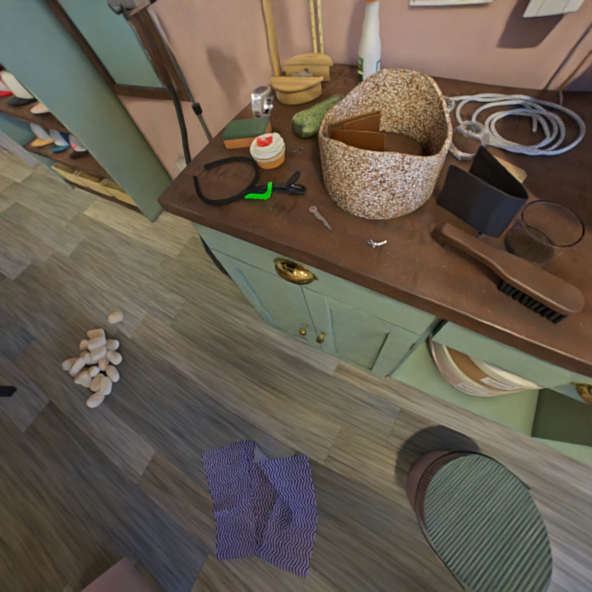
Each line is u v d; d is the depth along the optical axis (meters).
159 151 1.567
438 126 0.429
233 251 0.656
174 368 1.335
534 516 0.657
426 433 1.066
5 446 1.262
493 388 0.836
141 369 1.354
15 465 1.213
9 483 1.182
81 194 2.140
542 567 0.620
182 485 1.087
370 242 0.412
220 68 0.879
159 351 1.387
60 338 1.510
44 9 0.995
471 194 0.368
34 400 1.352
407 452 1.045
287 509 1.004
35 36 0.993
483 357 0.492
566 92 0.526
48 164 1.972
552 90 0.535
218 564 0.946
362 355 0.954
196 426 1.197
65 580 0.996
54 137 1.665
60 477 1.159
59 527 1.073
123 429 1.224
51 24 1.016
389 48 0.614
